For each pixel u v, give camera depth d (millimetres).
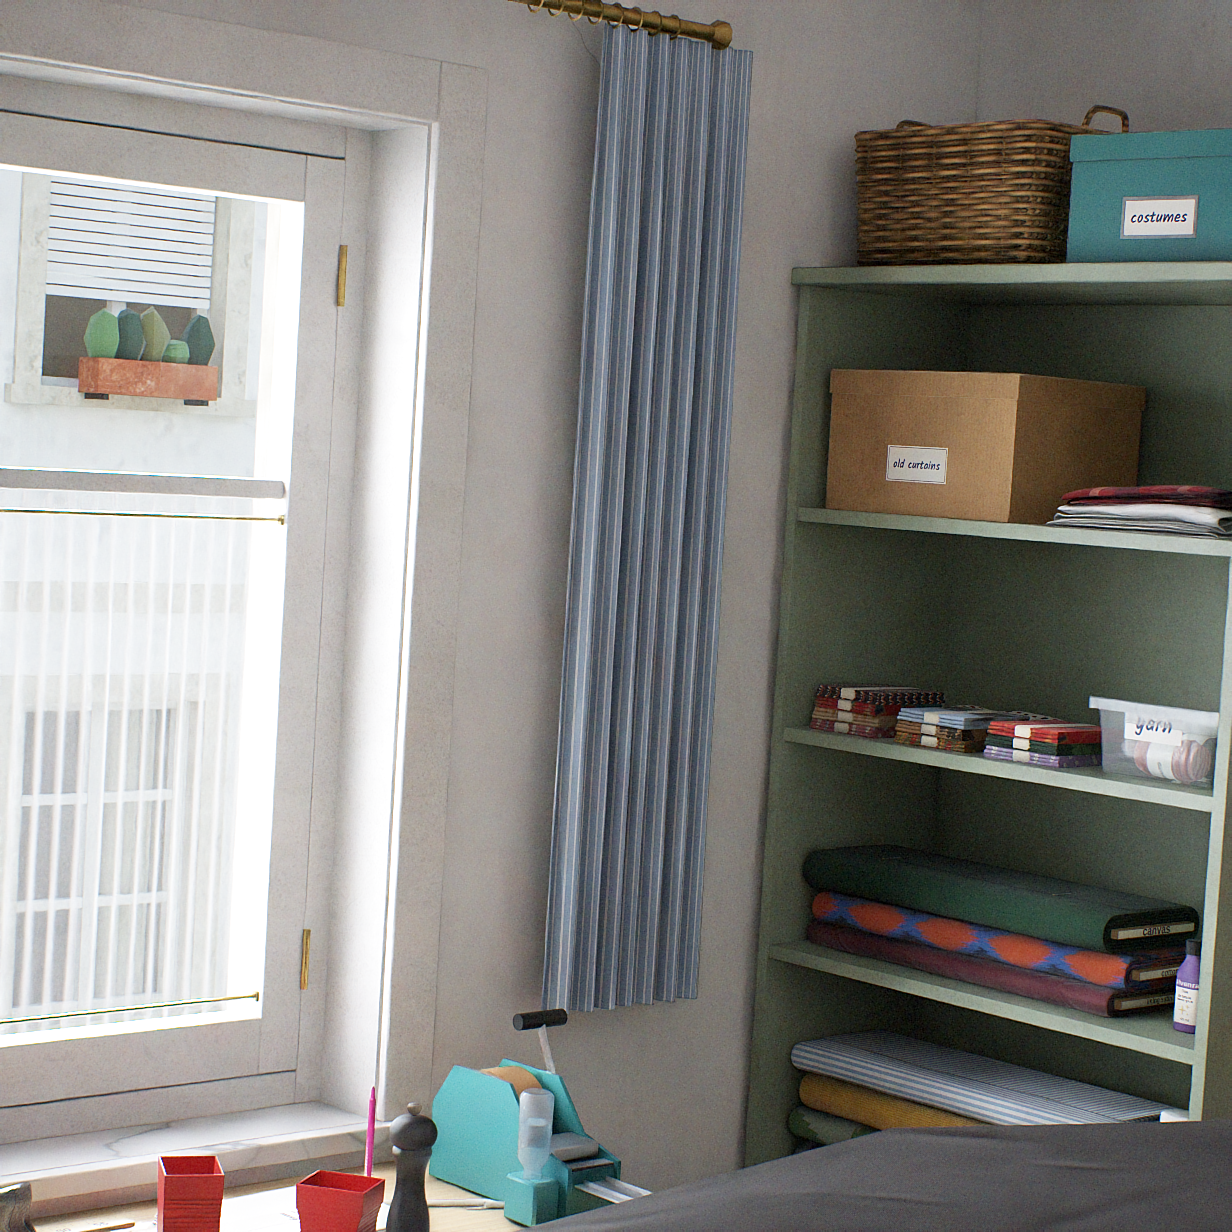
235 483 3444
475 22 3478
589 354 3568
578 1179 3258
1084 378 3935
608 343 3560
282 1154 3390
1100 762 3632
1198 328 3783
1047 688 3984
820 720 3891
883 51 3985
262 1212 3205
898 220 3805
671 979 3739
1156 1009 3592
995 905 3651
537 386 3599
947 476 3709
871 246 3849
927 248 3760
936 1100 3733
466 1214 3291
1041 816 3991
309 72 3295
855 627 3990
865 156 3849
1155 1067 3832
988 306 4072
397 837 3490
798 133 3883
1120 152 3478
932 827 4143
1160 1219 487
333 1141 3442
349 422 3547
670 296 3633
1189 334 3795
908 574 4057
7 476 3227
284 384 3494
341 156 3502
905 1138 547
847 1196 508
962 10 4092
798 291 3910
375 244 3525
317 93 3306
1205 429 3774
